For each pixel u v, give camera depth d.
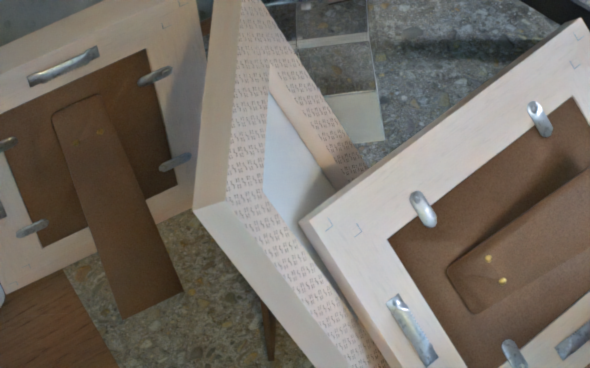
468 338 0.874
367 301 0.852
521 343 0.887
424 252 0.867
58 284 1.025
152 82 0.919
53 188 0.956
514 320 0.886
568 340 0.896
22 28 1.128
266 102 0.839
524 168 0.895
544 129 0.900
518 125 0.895
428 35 1.135
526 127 0.897
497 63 1.104
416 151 0.869
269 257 0.779
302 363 0.949
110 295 1.010
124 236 0.961
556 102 0.906
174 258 1.024
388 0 1.169
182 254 1.025
